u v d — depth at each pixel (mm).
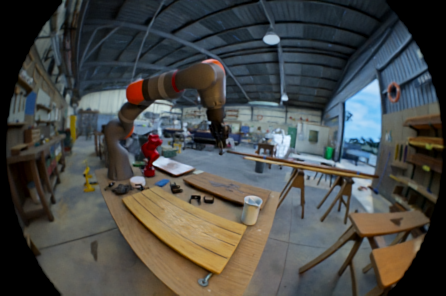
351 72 3598
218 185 803
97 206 1048
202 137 7037
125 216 396
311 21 2194
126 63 5042
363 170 4225
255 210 471
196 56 6902
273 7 2109
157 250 291
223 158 5003
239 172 3477
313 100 9467
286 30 3336
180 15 2607
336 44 2787
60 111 1895
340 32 1948
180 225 402
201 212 505
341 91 5436
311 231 1158
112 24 1467
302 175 1414
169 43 4644
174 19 2773
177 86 418
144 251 267
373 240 195
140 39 3466
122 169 712
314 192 2292
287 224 1373
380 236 175
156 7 1833
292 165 1556
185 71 377
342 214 1340
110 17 1265
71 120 3651
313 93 8403
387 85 1217
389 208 848
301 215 1505
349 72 3819
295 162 1669
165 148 4005
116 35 2392
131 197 496
